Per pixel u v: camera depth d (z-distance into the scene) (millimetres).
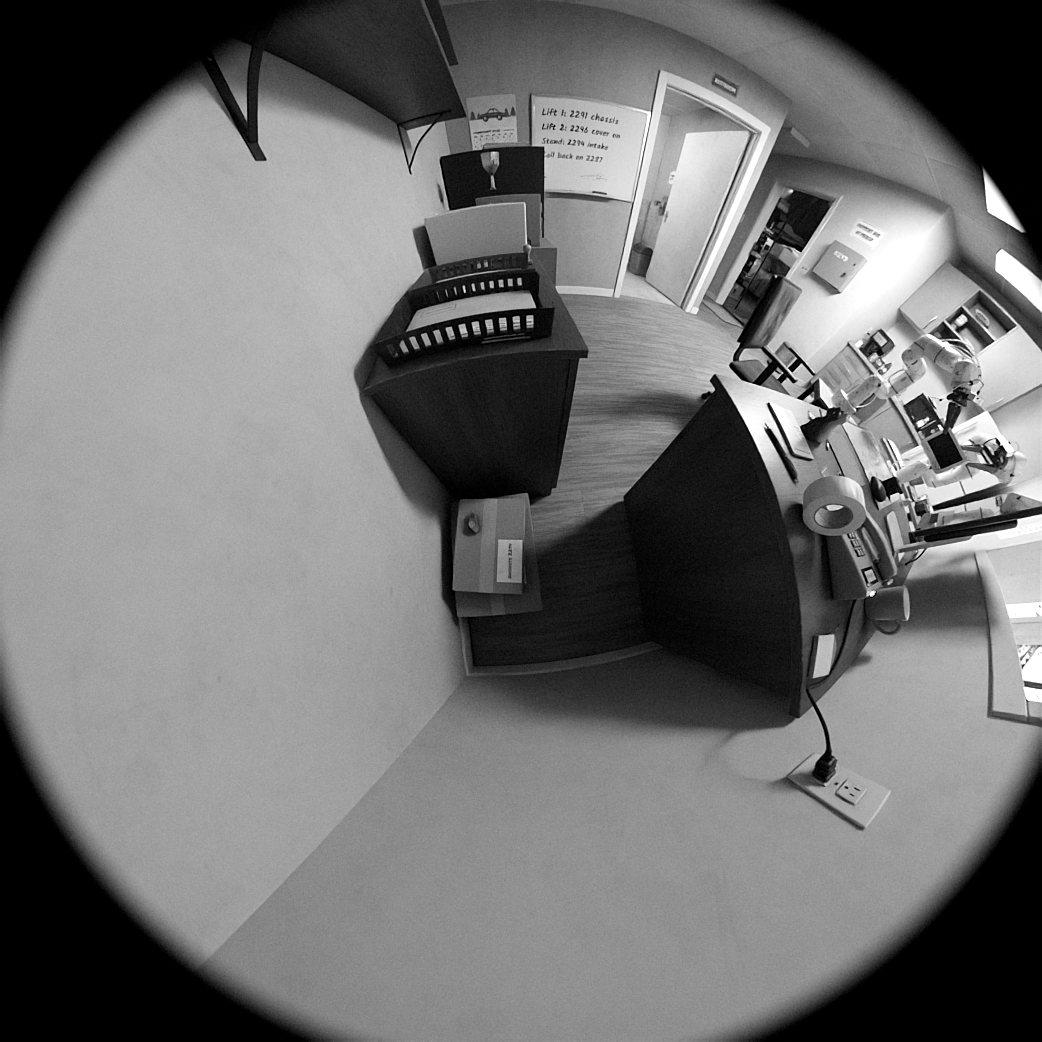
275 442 167
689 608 538
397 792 167
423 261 493
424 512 654
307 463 227
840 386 951
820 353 948
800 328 1016
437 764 255
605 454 1105
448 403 439
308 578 215
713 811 89
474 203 591
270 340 122
